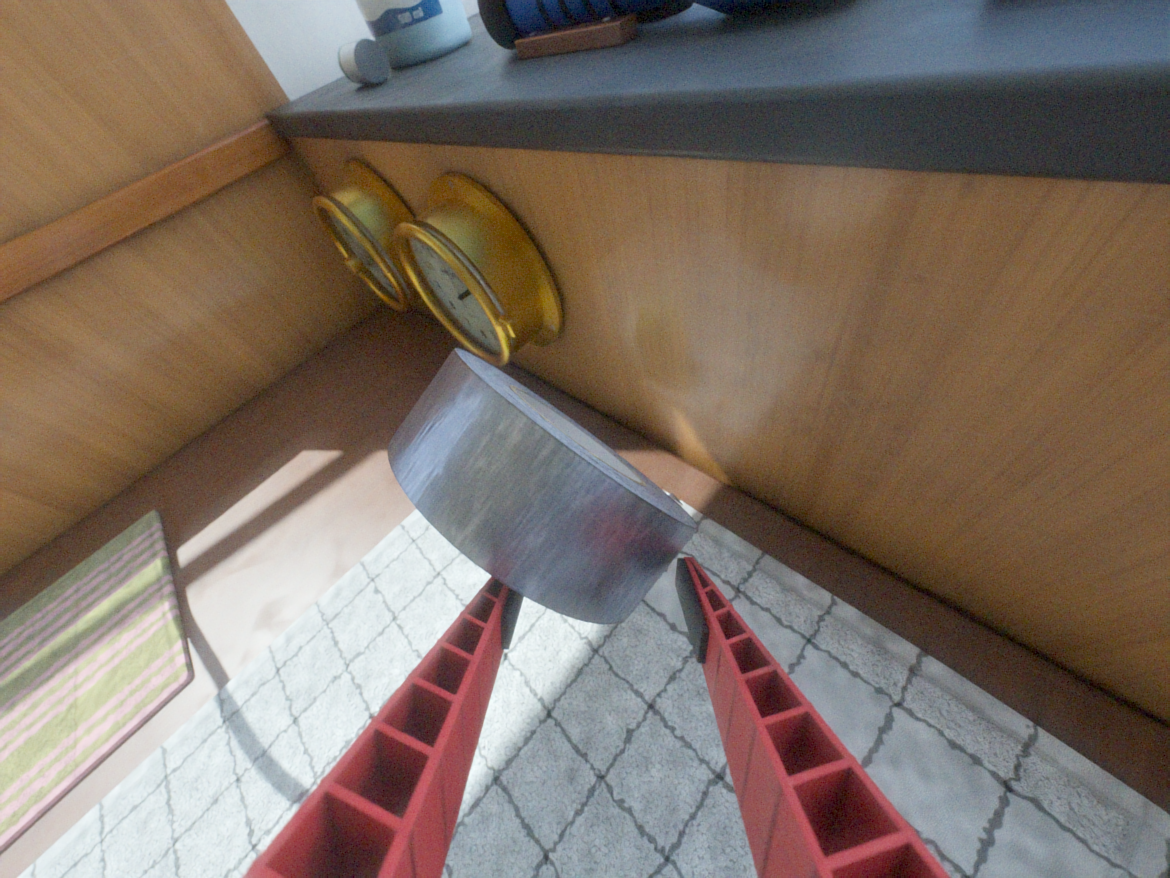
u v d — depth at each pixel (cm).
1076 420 11.7
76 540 42.3
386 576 29.8
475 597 10.2
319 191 47.0
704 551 25.1
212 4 36.0
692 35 16.3
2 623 37.0
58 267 35.5
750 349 18.4
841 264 13.2
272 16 38.8
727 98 11.8
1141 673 16.2
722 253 15.9
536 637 24.5
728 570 24.1
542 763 20.7
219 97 38.6
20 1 29.9
